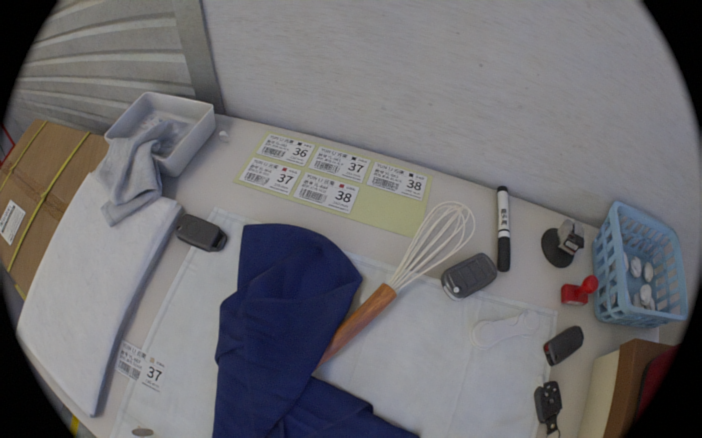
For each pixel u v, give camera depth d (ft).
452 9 0.972
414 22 1.071
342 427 0.918
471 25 0.997
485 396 1.015
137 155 1.353
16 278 1.253
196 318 1.137
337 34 1.218
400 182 1.543
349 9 1.104
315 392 0.973
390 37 1.160
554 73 0.999
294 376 0.966
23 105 2.906
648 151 1.000
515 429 0.922
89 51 1.607
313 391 0.974
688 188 0.965
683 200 1.036
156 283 1.199
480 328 1.127
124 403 0.879
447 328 1.174
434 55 1.161
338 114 1.589
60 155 1.879
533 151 1.342
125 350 1.008
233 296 1.163
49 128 2.087
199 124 1.508
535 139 1.286
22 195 1.635
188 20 1.283
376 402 1.012
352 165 1.584
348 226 1.407
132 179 1.342
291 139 1.663
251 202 1.449
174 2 1.195
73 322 0.983
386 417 0.980
